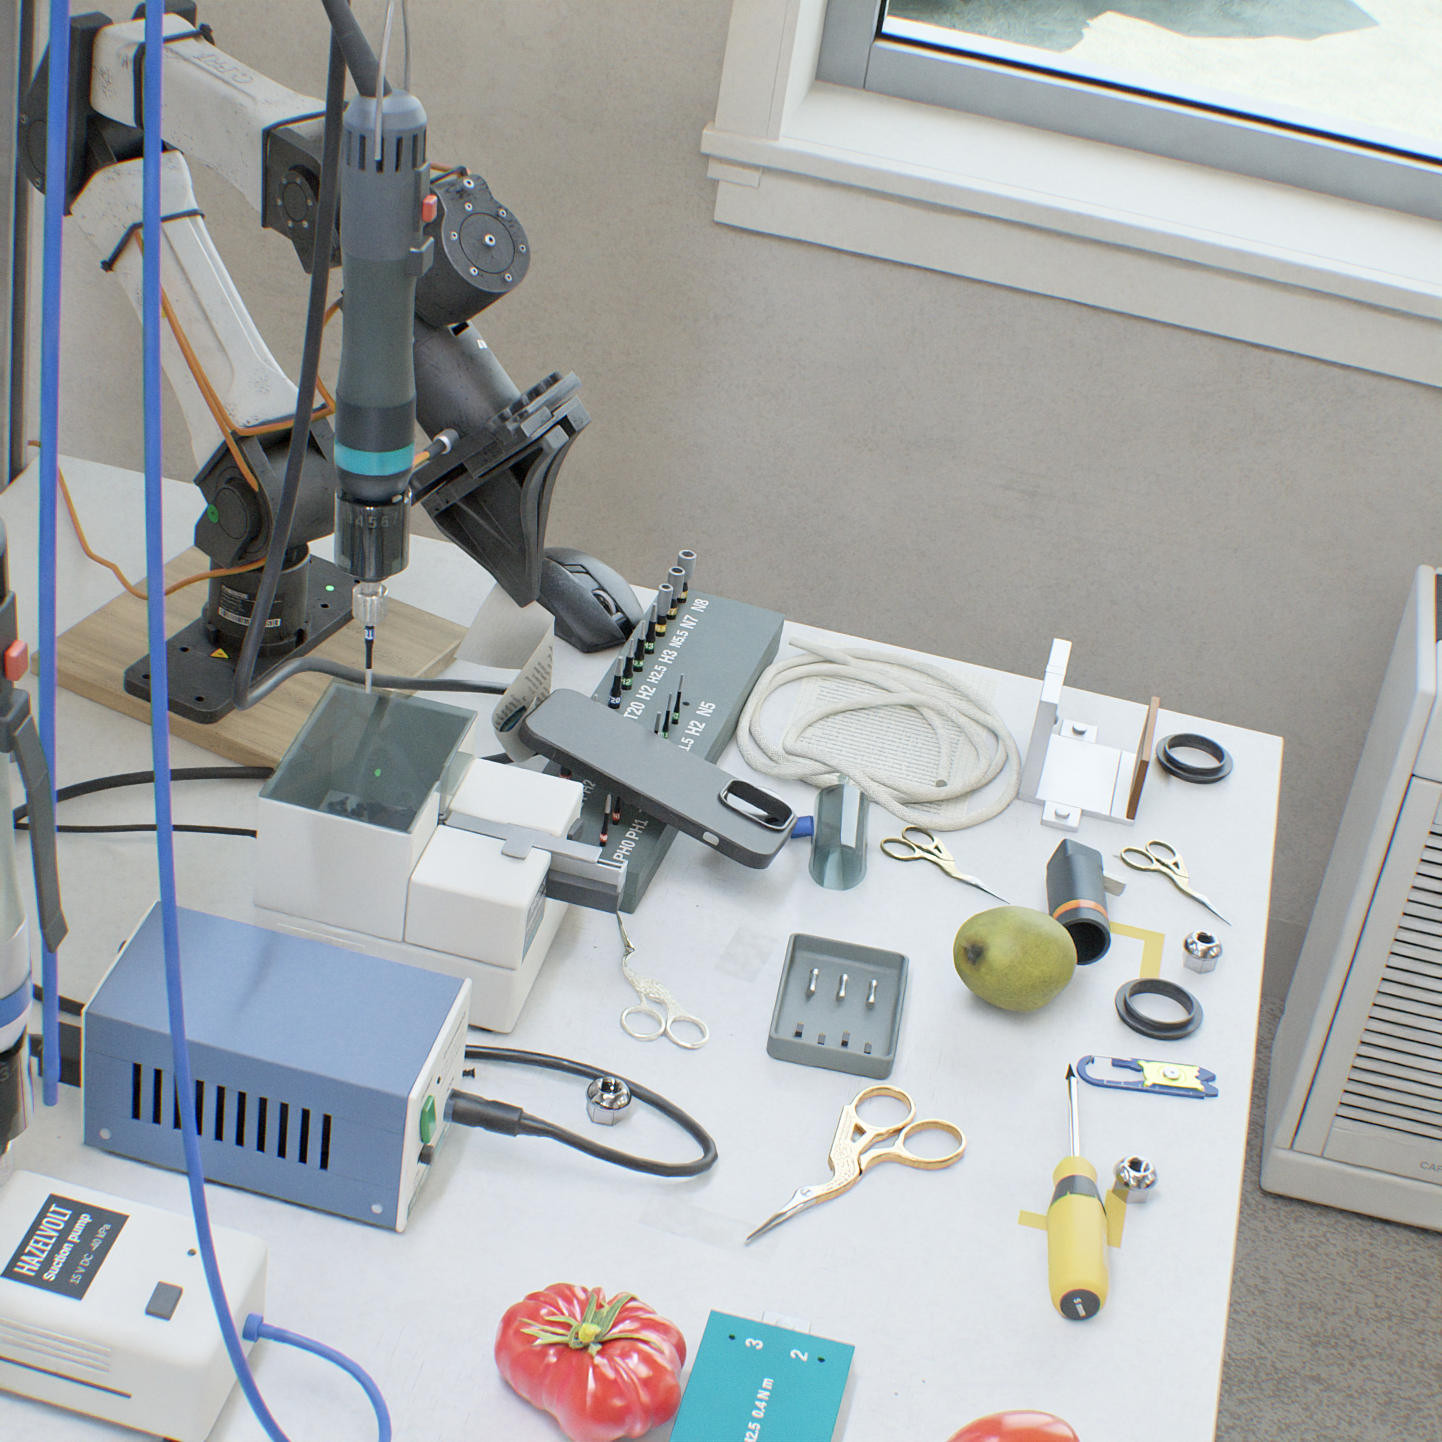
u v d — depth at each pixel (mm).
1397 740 2530
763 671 1884
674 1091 1535
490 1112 1442
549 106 2739
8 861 801
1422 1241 2780
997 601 2915
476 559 1653
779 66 2653
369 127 1069
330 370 2938
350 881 1514
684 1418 1312
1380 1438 2543
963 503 2866
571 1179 1465
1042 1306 1434
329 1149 1389
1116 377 2761
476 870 1518
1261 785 1874
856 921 1686
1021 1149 1534
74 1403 1265
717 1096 1536
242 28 2760
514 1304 1333
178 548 1931
